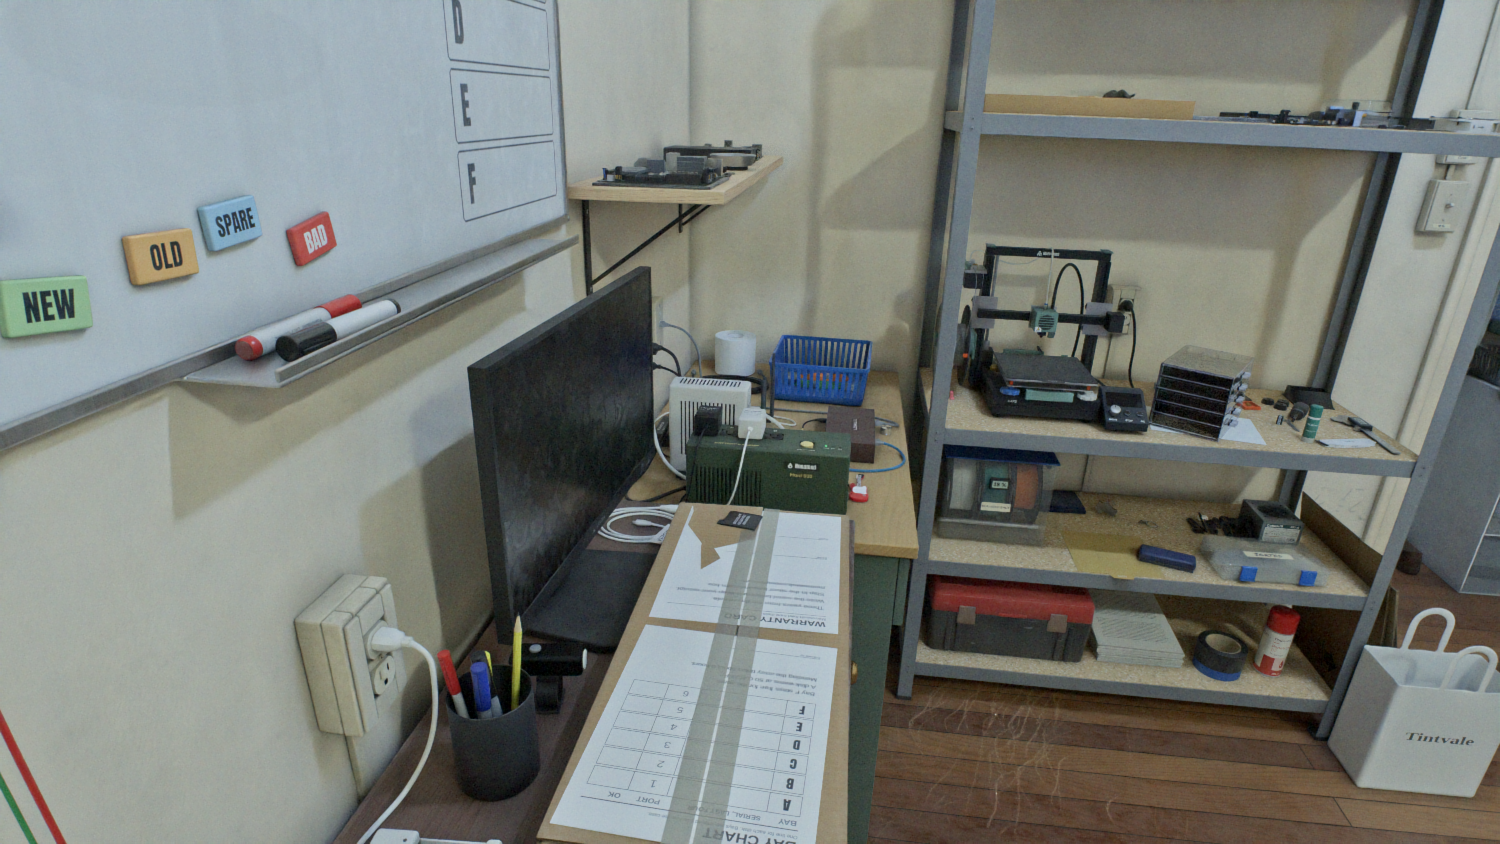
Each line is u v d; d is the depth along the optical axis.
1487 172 1.879
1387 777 1.815
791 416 1.905
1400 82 1.829
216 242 0.543
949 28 1.936
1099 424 1.852
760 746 0.743
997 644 2.064
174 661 0.554
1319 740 1.973
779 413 1.921
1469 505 2.595
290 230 0.618
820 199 2.123
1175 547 2.015
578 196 1.227
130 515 0.511
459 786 0.782
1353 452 1.734
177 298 0.523
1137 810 1.768
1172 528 2.108
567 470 0.924
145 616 0.528
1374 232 1.939
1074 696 2.116
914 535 1.391
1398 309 2.030
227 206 0.550
